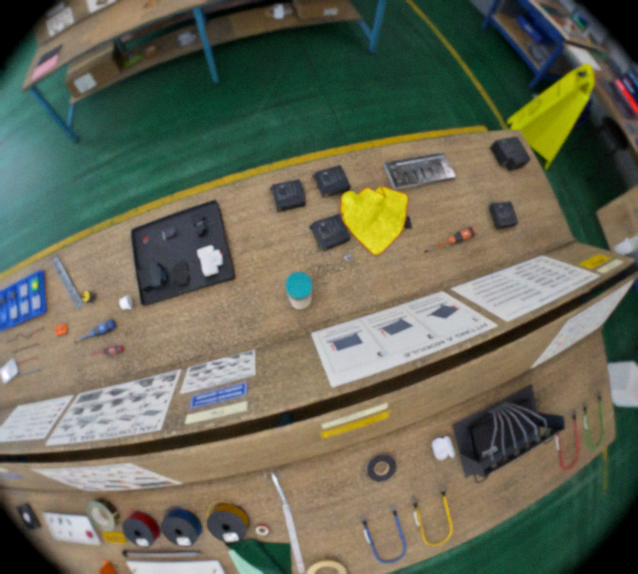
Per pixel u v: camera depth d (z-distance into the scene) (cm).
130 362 100.2
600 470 166.5
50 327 100.9
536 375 103.2
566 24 148.6
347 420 74.5
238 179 200.6
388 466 95.2
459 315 87.6
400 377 102.4
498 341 105.4
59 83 222.3
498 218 110.9
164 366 100.6
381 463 96.7
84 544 82.7
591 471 166.8
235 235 109.8
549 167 213.4
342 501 93.7
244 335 103.5
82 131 208.4
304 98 215.0
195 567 83.9
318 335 98.9
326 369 80.5
